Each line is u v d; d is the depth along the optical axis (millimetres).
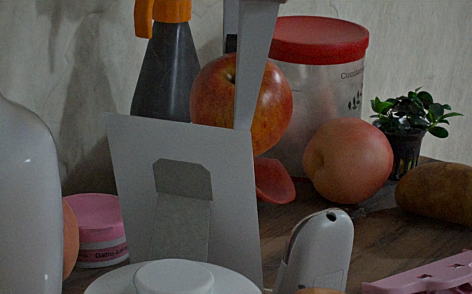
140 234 805
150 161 757
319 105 1065
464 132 1762
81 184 1026
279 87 739
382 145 1016
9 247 519
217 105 729
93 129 1022
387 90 1498
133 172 768
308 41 1057
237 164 735
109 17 1006
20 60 926
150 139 744
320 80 1057
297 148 1081
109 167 1054
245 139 719
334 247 784
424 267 896
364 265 929
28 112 572
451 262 902
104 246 904
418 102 1093
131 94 1056
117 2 1010
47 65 954
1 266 518
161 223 771
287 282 791
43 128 561
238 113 714
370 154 1005
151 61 933
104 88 1022
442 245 969
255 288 687
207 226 762
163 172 758
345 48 1052
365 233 988
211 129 722
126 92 1049
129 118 738
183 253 767
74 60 980
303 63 1053
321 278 789
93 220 911
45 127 565
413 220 1017
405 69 1531
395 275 883
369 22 1414
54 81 965
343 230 784
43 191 537
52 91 966
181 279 660
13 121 545
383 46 1460
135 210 791
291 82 1061
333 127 1023
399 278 874
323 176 1017
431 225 1008
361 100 1102
